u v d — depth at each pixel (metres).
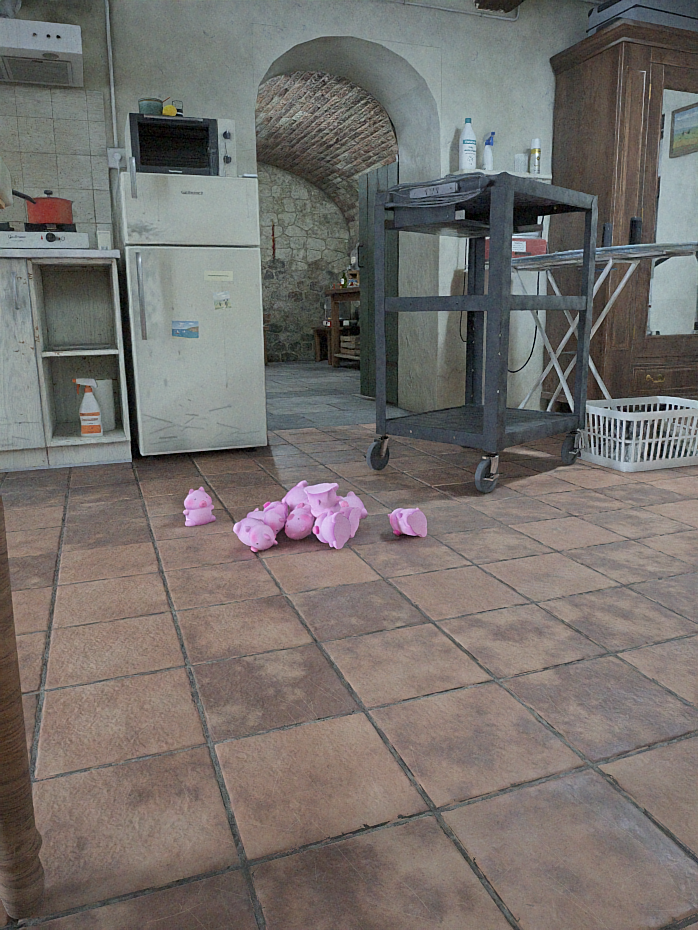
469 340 3.117
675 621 1.399
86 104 3.072
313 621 1.424
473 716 1.083
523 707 1.106
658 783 0.919
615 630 1.364
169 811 0.880
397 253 4.360
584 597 1.524
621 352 3.707
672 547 1.833
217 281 2.853
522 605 1.496
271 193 8.222
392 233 4.386
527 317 4.109
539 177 3.742
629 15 3.412
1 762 0.672
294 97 5.788
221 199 2.792
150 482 2.607
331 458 2.994
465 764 0.967
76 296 3.206
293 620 1.430
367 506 2.256
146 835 0.839
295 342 8.698
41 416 2.762
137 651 1.303
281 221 8.329
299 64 3.769
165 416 2.891
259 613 1.465
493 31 3.677
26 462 2.829
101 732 1.049
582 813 0.867
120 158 3.107
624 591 1.554
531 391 3.451
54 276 3.156
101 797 0.906
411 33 3.524
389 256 4.452
